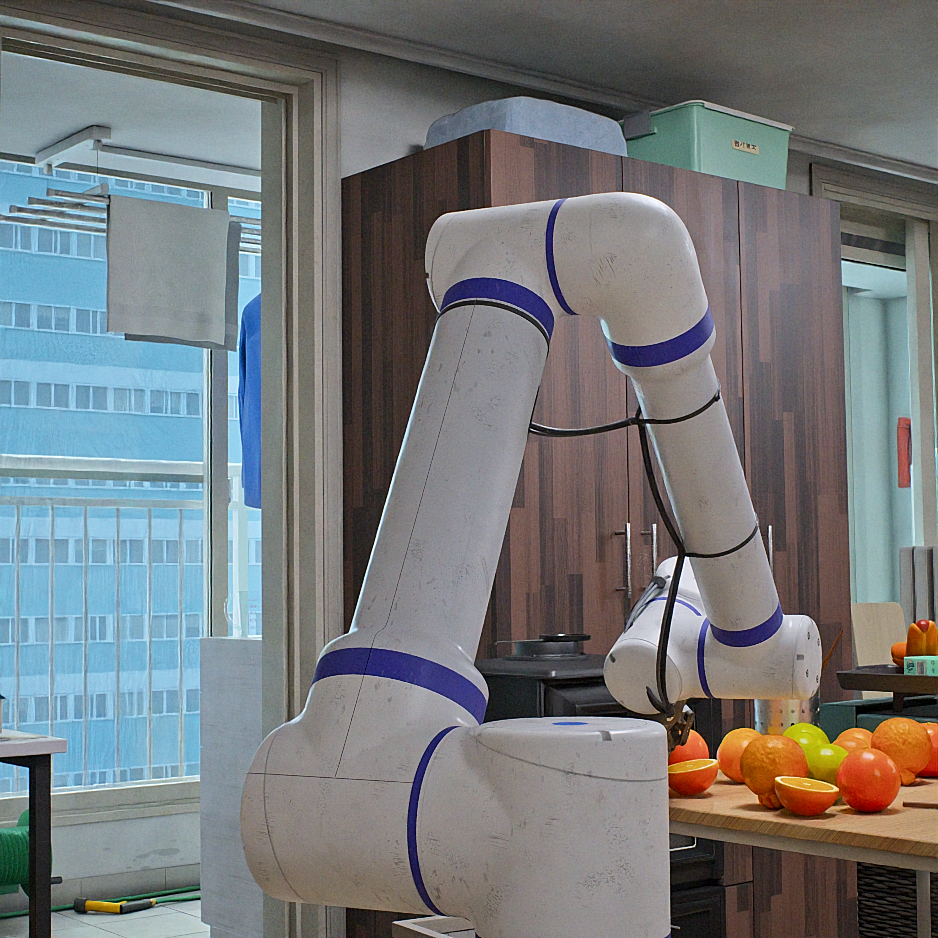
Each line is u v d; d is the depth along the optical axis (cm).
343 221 406.3
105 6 369.8
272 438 414.7
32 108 458.0
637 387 174.3
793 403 420.6
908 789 223.5
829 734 257.7
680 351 167.9
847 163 535.2
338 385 403.4
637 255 162.1
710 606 190.3
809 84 444.3
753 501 408.8
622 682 199.8
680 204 399.1
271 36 398.7
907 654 256.8
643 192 391.4
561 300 167.1
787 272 422.4
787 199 424.2
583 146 396.3
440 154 376.4
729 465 178.9
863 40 407.6
